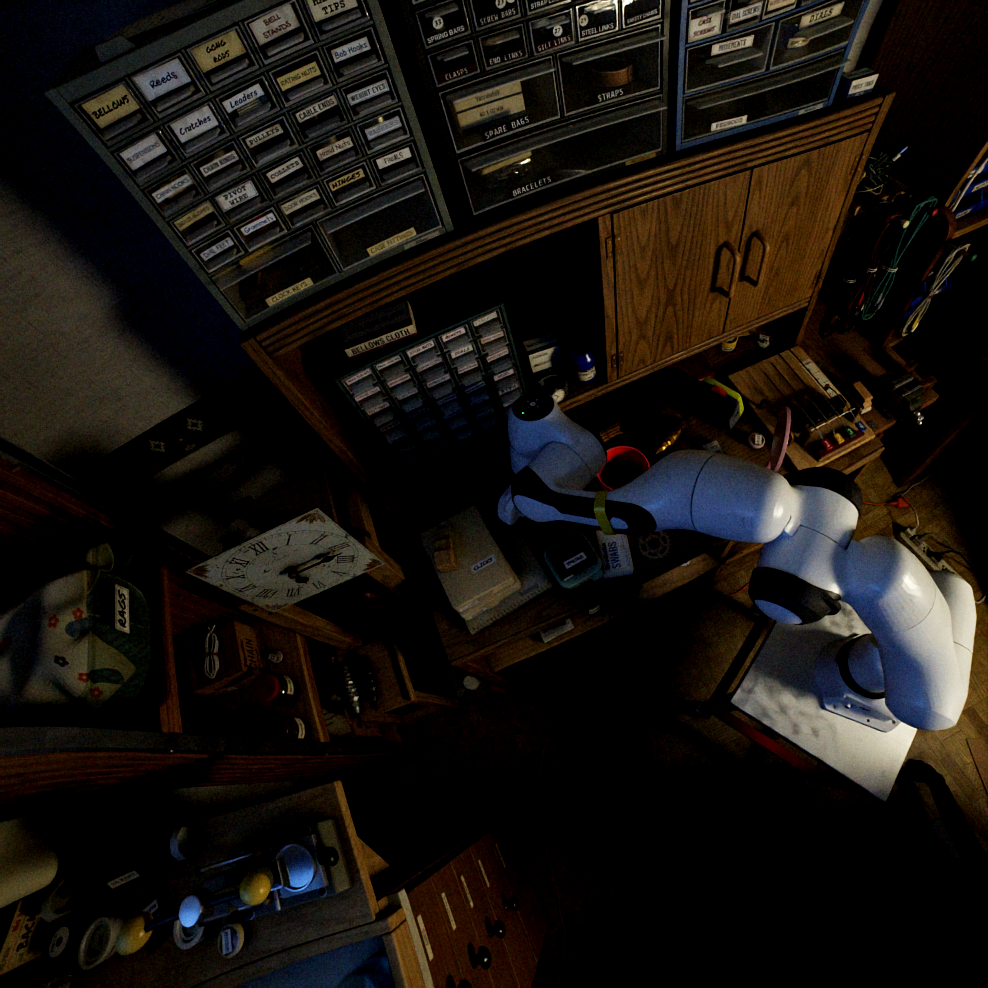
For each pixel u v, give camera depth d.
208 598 1.054
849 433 0.954
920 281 0.917
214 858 0.610
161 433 1.020
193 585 0.972
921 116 0.801
